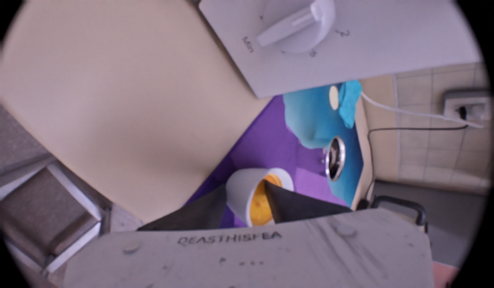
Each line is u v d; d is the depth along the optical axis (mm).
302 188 274
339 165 252
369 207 503
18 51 71
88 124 102
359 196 537
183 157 148
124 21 111
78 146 98
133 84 120
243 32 129
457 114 320
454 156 414
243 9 113
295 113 253
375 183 737
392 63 82
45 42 80
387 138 545
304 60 117
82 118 99
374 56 86
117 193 115
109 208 784
